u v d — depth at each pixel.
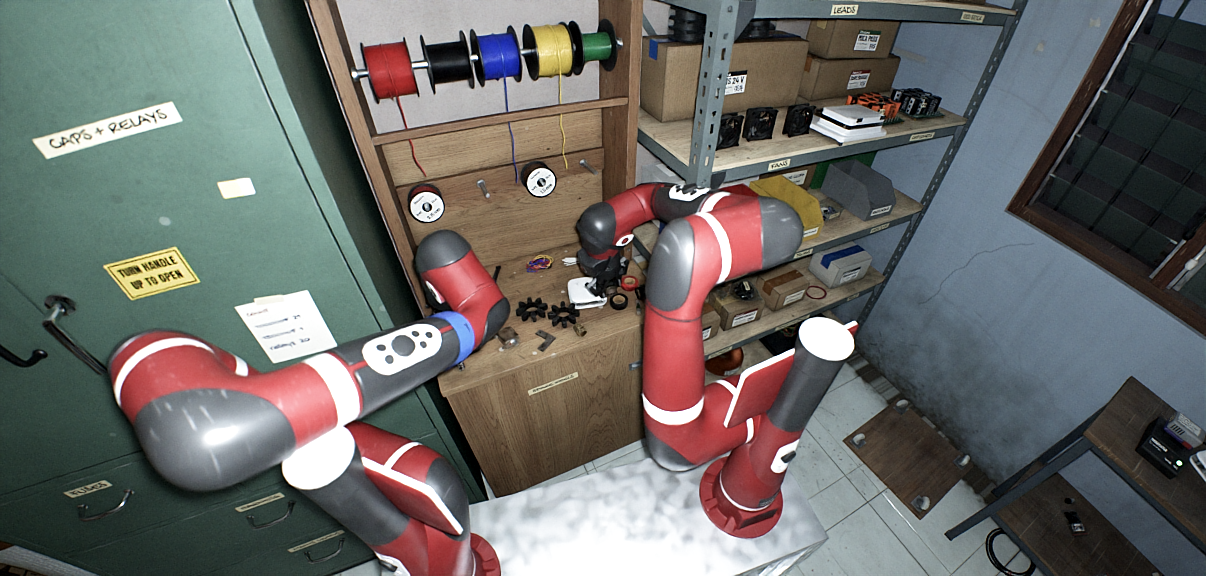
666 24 1.228
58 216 0.490
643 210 0.944
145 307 0.625
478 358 1.165
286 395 0.410
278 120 0.572
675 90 1.187
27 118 0.415
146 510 0.867
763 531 0.977
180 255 0.609
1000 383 1.640
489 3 0.997
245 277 0.682
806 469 1.819
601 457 1.842
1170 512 0.880
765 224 0.579
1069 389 1.398
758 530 0.979
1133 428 1.048
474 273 0.701
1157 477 0.934
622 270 1.191
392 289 1.012
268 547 1.158
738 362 1.987
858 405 2.065
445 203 1.249
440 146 1.139
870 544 1.587
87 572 1.035
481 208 1.313
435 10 0.956
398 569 0.653
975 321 1.677
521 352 1.186
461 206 1.278
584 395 1.408
